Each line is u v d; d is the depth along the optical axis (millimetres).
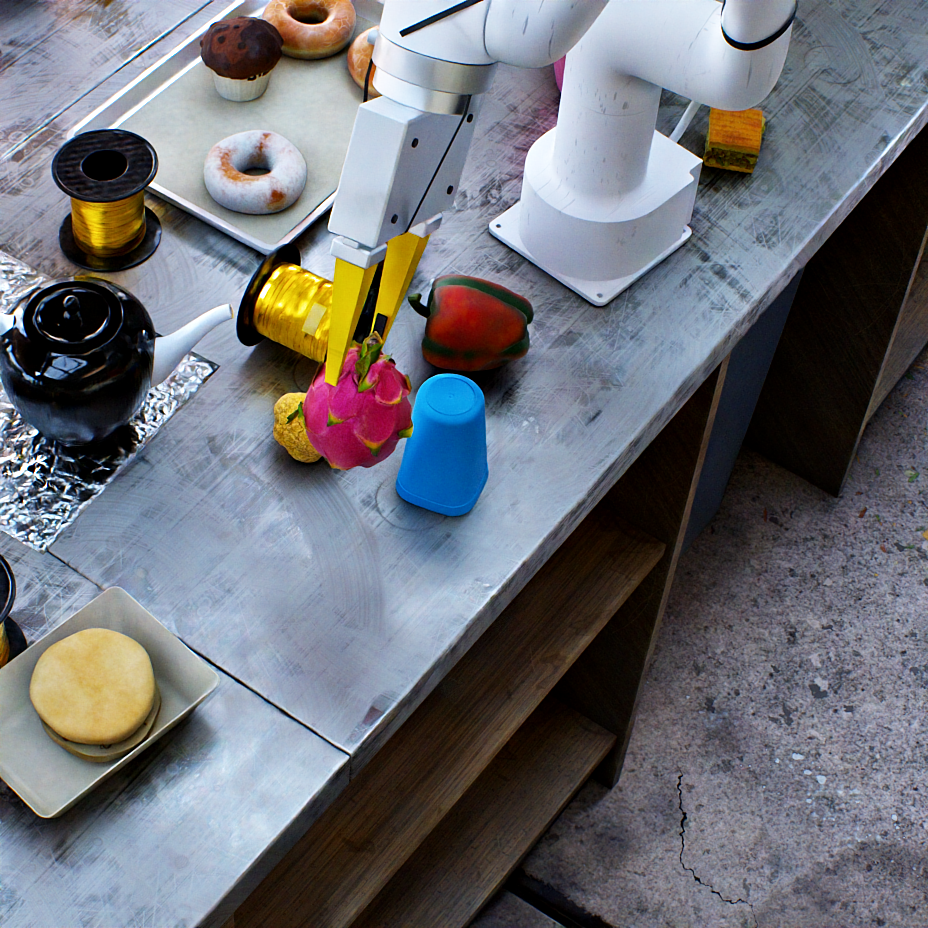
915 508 2777
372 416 1333
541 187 1676
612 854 2408
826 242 2483
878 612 2661
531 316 1628
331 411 1329
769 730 2534
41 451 1561
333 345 1305
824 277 2524
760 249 1759
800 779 2489
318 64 1866
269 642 1467
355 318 1292
